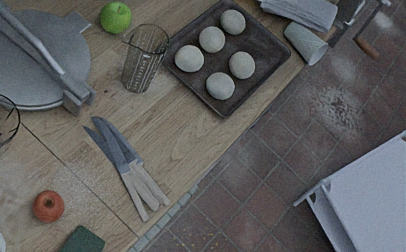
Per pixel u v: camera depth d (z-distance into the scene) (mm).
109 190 1115
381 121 2282
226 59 1258
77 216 1091
